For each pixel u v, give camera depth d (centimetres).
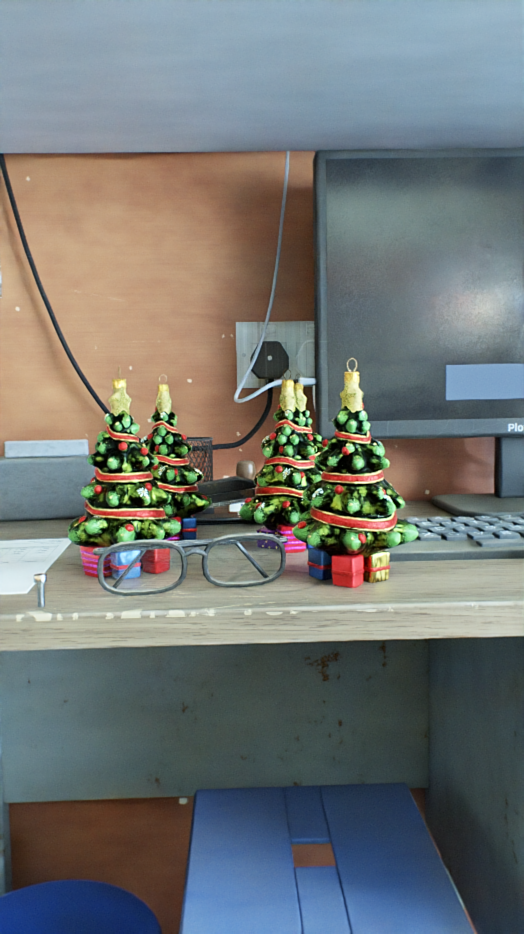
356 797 77.2
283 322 92.4
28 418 93.3
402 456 95.3
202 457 88.8
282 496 62.0
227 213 91.9
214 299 92.7
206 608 45.6
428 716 94.5
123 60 64.9
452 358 81.2
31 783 93.6
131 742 93.5
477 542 60.2
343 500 49.8
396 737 94.6
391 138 85.0
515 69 68.2
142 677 92.8
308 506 61.1
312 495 52.7
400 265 80.1
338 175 79.1
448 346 81.1
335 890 62.5
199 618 45.3
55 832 98.2
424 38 62.1
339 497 50.5
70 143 84.6
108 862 98.8
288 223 92.2
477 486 95.9
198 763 94.0
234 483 78.7
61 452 85.9
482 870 74.7
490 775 71.5
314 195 80.2
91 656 92.4
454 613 45.8
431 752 93.7
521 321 81.1
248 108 75.7
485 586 49.7
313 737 94.2
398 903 60.8
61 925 87.0
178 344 93.1
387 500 50.1
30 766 93.4
